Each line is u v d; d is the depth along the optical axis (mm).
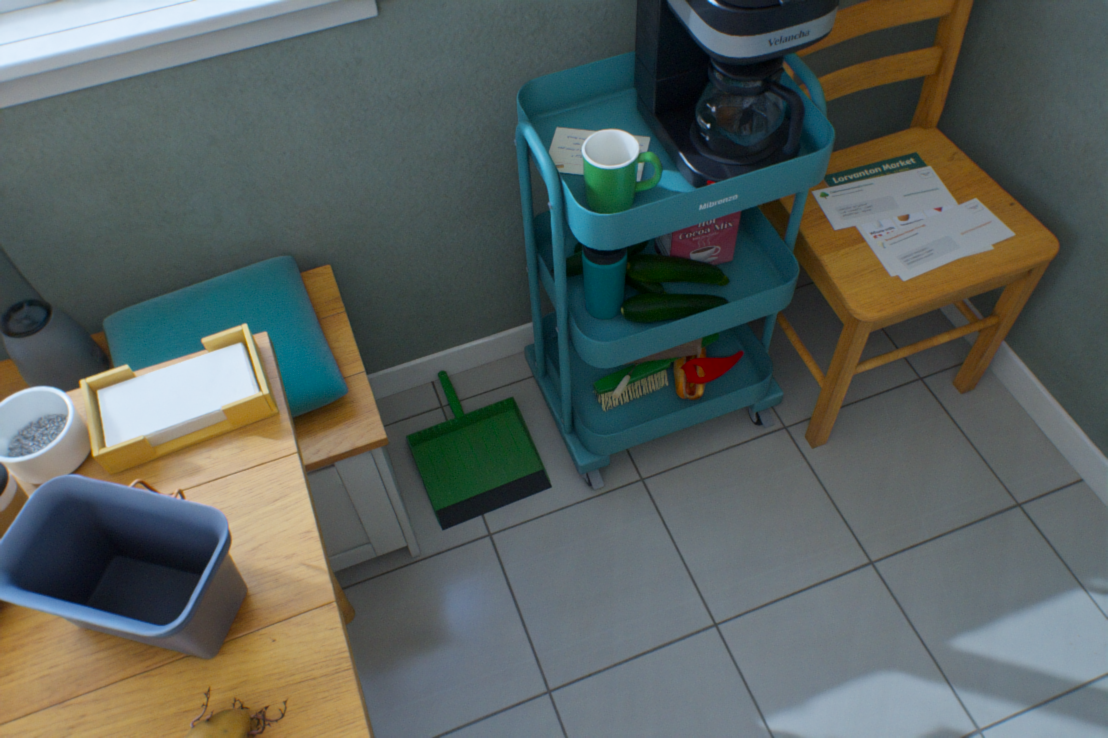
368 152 1540
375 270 1756
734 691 1647
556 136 1469
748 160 1359
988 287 1671
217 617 932
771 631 1708
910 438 1935
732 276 1669
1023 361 1934
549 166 1304
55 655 963
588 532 1839
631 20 1529
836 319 2126
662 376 1873
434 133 1559
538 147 1317
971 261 1619
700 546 1812
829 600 1738
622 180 1311
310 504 1053
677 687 1656
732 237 1638
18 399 1082
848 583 1756
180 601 987
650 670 1675
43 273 1492
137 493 911
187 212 1501
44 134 1315
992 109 1788
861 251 1643
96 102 1306
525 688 1666
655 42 1333
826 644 1690
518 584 1782
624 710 1636
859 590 1747
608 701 1646
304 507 1051
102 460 1060
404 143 1552
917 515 1832
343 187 1577
